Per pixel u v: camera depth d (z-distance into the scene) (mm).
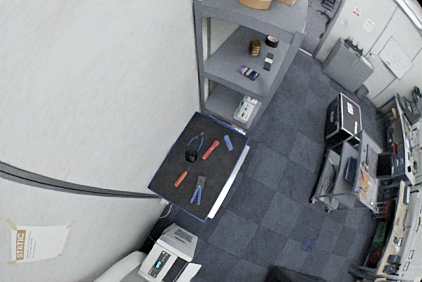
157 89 653
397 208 956
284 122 2251
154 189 1054
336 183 1368
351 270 1300
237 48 949
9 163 160
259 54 930
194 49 740
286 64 546
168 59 604
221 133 1178
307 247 1618
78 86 305
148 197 1172
